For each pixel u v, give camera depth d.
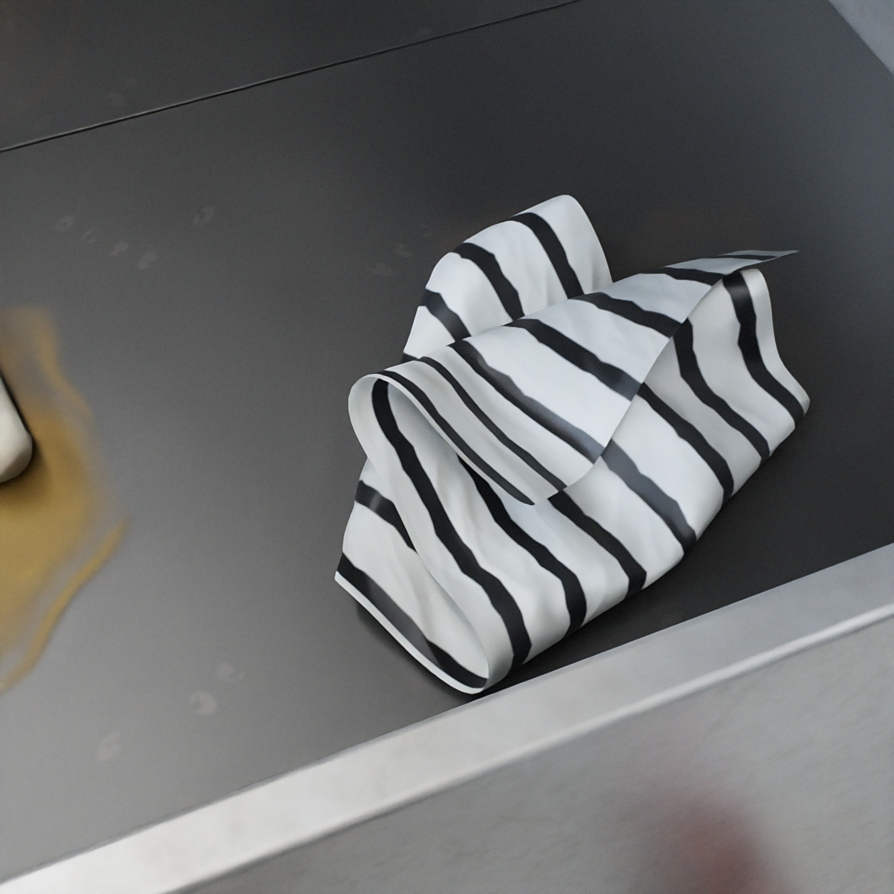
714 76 0.571
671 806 0.410
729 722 0.380
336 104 0.559
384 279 0.509
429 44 0.579
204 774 0.406
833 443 0.474
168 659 0.426
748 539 0.452
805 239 0.524
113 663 0.425
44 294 0.503
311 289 0.506
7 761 0.407
